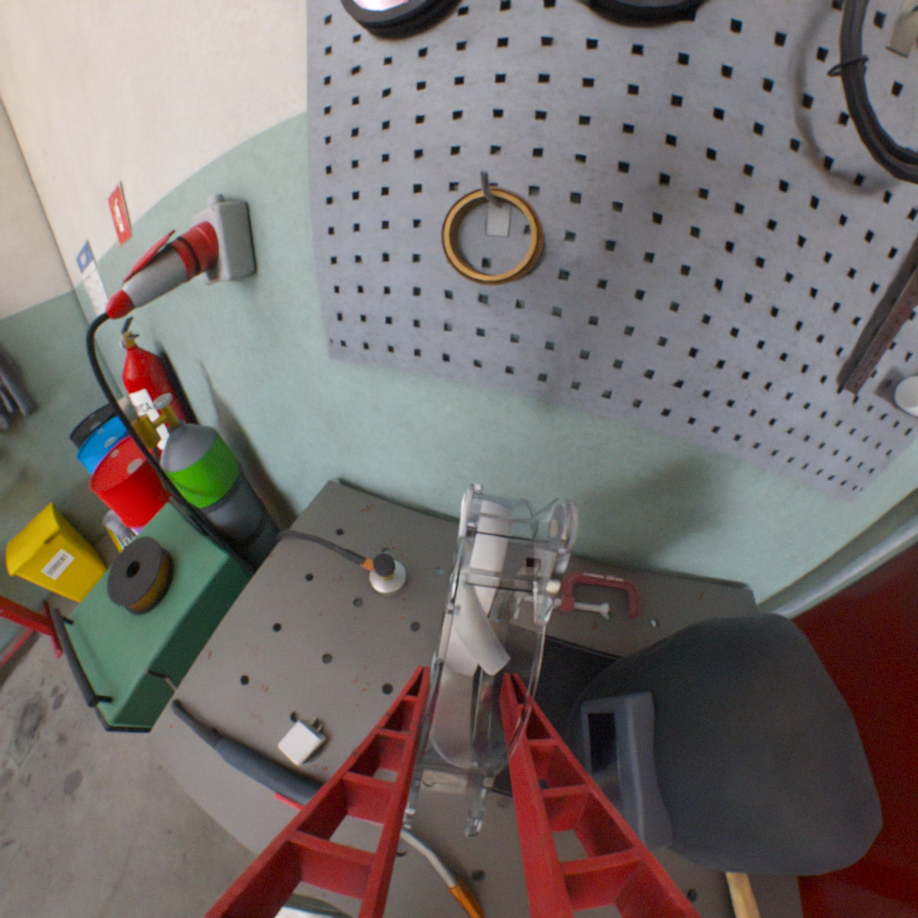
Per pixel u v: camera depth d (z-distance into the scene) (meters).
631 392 0.276
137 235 0.338
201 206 0.274
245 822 0.124
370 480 0.572
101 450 0.720
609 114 0.118
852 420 0.150
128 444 0.764
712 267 0.165
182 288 0.407
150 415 0.582
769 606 0.415
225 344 0.469
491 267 0.248
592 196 0.173
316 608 0.386
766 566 0.351
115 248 0.382
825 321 0.127
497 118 0.156
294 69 0.133
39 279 0.455
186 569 0.487
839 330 0.121
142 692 0.267
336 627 0.367
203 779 0.147
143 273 0.188
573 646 0.352
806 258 0.109
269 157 0.215
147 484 0.709
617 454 0.346
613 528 0.432
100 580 0.384
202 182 0.244
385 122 0.176
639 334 0.236
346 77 0.134
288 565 0.435
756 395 0.210
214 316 0.429
